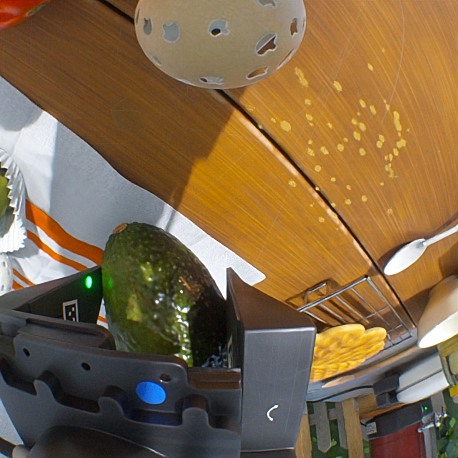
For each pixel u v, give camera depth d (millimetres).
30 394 56
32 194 138
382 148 131
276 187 149
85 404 59
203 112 117
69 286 116
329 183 148
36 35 76
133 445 56
